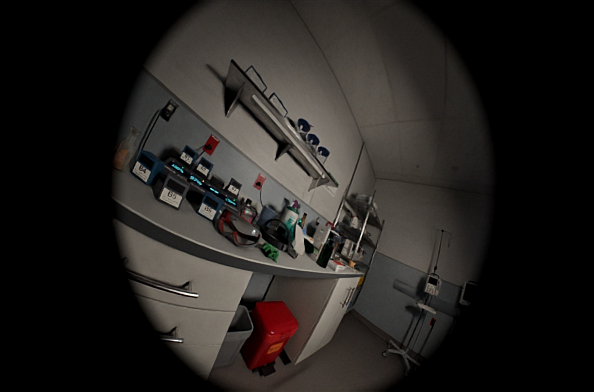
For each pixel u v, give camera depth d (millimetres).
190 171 422
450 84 703
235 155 816
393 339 1245
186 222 244
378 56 958
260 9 678
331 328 885
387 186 2567
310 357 782
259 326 593
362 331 1427
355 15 743
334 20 858
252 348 549
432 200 1793
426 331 1016
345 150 1756
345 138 1722
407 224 1967
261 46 778
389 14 602
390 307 1537
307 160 996
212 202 350
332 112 1461
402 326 1273
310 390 486
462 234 1231
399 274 1699
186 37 434
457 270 1100
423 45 634
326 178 1188
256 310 674
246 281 325
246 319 611
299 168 1227
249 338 603
